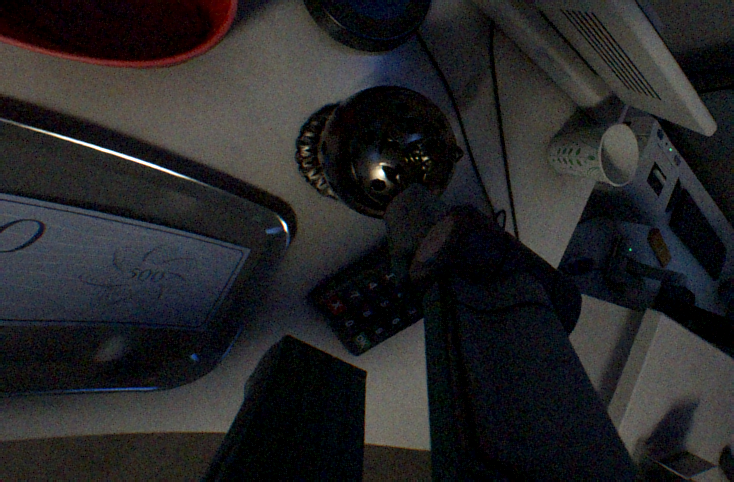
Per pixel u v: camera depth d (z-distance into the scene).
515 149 0.523
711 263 1.280
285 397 0.074
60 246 0.236
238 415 0.069
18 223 0.228
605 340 0.474
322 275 0.354
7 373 0.229
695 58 2.222
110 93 0.252
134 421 0.266
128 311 0.256
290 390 0.076
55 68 0.239
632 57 0.410
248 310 0.299
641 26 0.353
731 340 0.860
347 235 0.371
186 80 0.278
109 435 0.808
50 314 0.235
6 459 0.736
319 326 0.351
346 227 0.370
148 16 0.258
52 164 0.236
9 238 0.226
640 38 0.360
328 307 0.339
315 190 0.349
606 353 0.463
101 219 0.245
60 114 0.240
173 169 0.274
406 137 0.249
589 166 0.500
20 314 0.229
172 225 0.272
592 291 0.885
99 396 0.255
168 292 0.269
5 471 0.737
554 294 0.063
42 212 0.232
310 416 0.074
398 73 0.405
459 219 0.058
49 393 0.234
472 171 0.476
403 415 0.412
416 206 0.083
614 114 0.591
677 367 0.461
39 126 0.235
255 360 0.313
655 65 0.388
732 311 1.463
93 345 0.250
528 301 0.051
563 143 0.539
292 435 0.068
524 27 0.470
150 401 0.270
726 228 1.406
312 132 0.339
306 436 0.070
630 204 0.798
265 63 0.314
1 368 0.229
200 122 0.284
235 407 0.303
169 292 0.270
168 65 0.212
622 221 0.955
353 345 0.355
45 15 0.232
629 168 0.537
